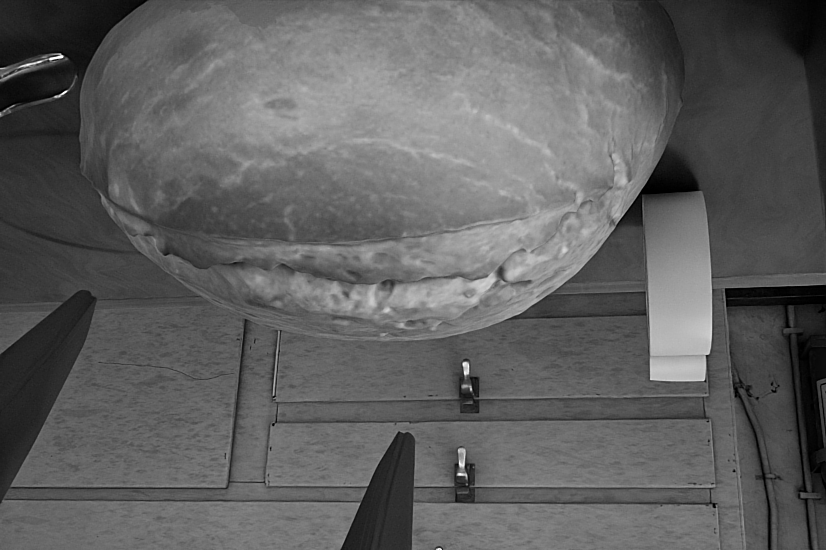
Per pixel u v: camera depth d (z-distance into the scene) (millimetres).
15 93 273
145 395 1669
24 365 143
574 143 198
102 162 224
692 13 245
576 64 198
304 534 1537
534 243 205
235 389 1643
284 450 1592
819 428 2346
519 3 194
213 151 197
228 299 232
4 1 250
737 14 245
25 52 271
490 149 191
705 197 340
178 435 1631
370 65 189
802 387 2498
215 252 210
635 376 1525
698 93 279
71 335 153
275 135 193
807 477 2399
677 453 1471
